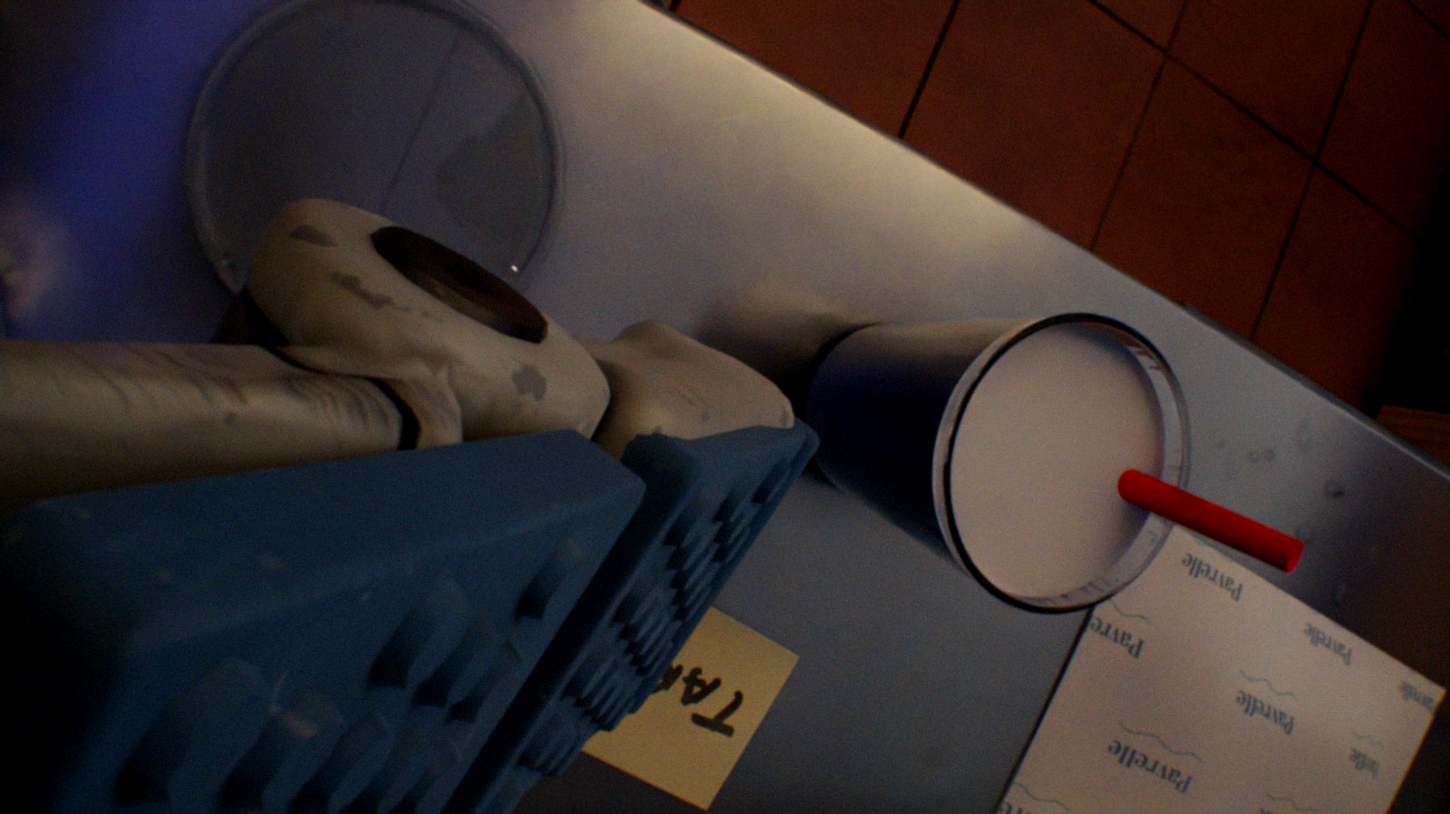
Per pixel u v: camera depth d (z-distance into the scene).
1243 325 1.556
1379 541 0.446
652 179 0.326
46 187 0.272
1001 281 0.370
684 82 0.326
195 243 0.286
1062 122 1.417
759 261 0.340
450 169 0.307
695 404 0.055
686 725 0.348
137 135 0.278
